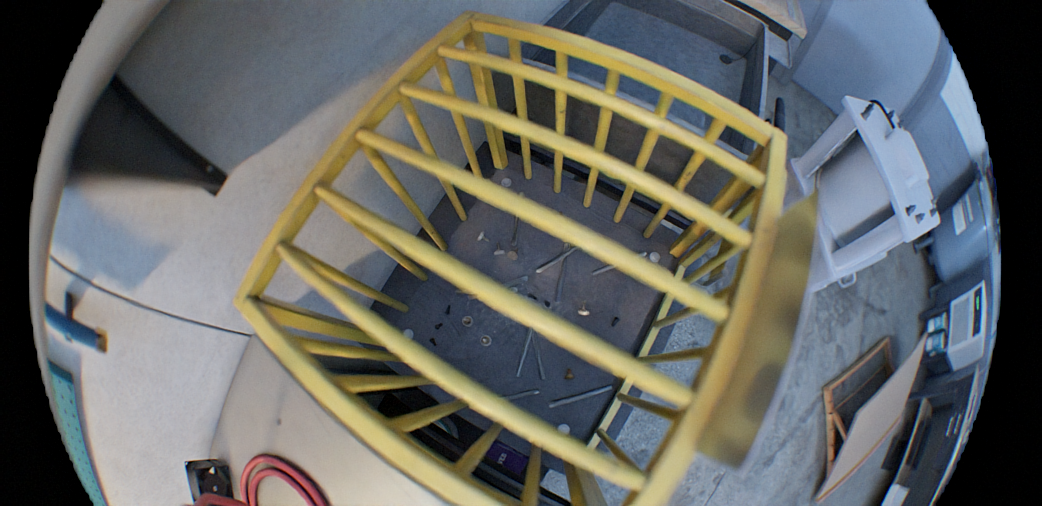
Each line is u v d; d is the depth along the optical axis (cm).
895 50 60.2
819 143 69.8
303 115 33.4
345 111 39.3
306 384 24.9
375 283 67.2
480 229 70.9
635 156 62.3
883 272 112.6
